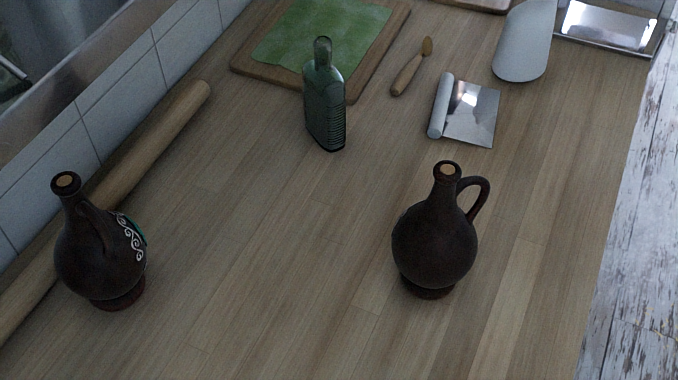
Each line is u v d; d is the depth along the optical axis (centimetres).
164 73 121.5
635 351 186.9
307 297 95.1
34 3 62.6
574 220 103.6
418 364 88.5
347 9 136.2
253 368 88.3
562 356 89.2
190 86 117.5
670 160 232.6
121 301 92.7
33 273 92.9
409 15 137.6
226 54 129.9
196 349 90.0
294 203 106.1
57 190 77.0
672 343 188.5
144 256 89.6
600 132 115.8
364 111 119.5
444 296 94.2
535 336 91.0
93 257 83.6
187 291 95.8
